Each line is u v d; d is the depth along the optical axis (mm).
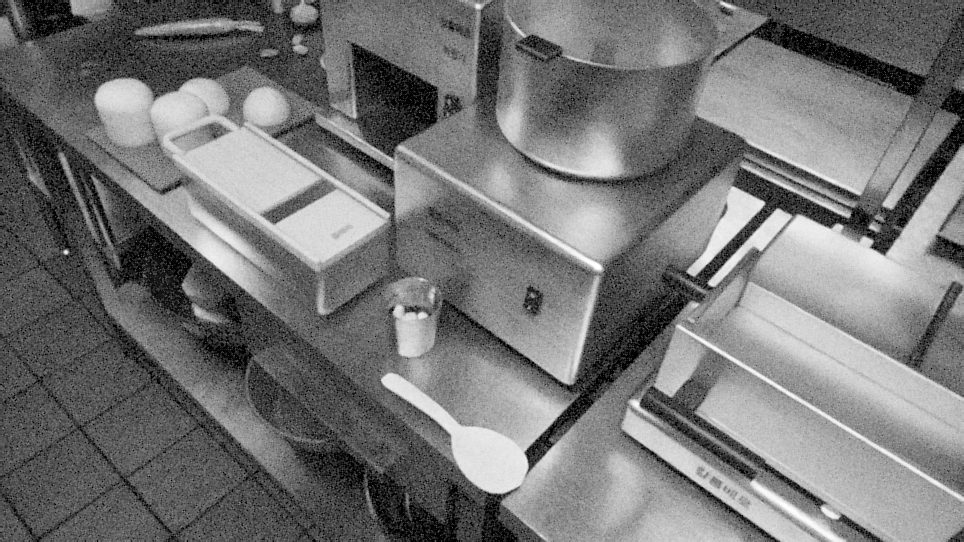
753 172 1289
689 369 705
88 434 1735
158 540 1562
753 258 767
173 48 1390
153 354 1669
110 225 1748
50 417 1761
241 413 1571
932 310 890
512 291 818
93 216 1698
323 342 898
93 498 1621
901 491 609
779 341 800
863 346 754
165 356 1667
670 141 776
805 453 659
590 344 803
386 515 1335
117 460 1691
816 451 649
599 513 759
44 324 1963
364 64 1132
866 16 922
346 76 1132
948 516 590
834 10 944
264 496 1651
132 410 1790
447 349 904
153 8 1501
